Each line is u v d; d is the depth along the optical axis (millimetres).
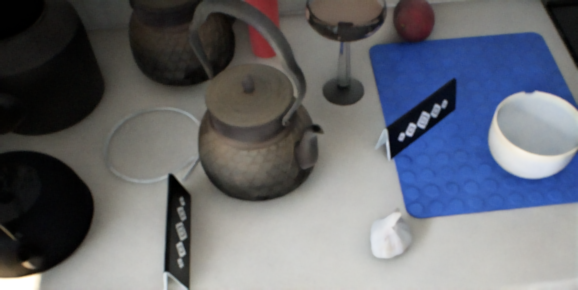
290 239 685
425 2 835
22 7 789
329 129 784
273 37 522
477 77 835
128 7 884
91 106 796
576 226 694
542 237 685
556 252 674
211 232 691
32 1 782
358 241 683
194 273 659
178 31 746
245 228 694
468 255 672
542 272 659
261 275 658
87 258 671
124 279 655
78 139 776
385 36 894
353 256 671
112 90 829
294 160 660
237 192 676
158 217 703
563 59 862
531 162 661
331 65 857
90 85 777
